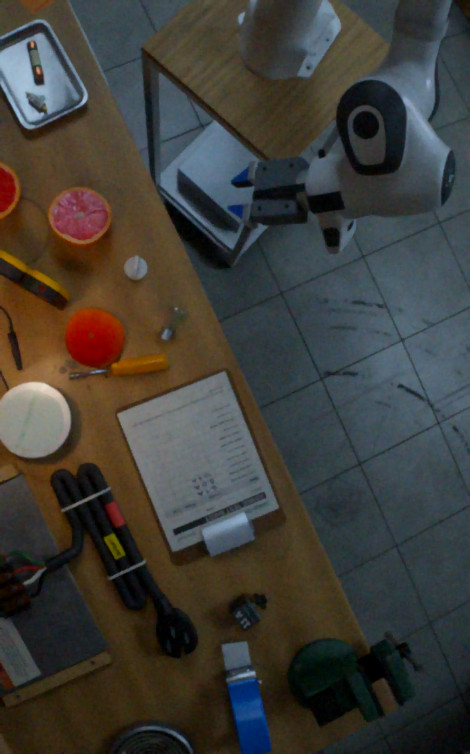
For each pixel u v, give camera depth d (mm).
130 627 1074
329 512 2036
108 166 1097
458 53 2149
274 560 1107
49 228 1082
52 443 1023
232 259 1907
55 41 1072
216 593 1093
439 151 663
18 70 1080
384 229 2090
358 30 1141
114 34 2009
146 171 1104
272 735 1095
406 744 2041
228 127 1126
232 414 1102
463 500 2090
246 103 1110
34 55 1065
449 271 2112
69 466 1072
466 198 2129
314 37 1043
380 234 2088
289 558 1110
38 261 1078
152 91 1247
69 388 1077
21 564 1037
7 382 1065
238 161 1786
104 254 1091
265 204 812
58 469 1070
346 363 2059
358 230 2080
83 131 1094
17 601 1018
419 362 2088
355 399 2058
